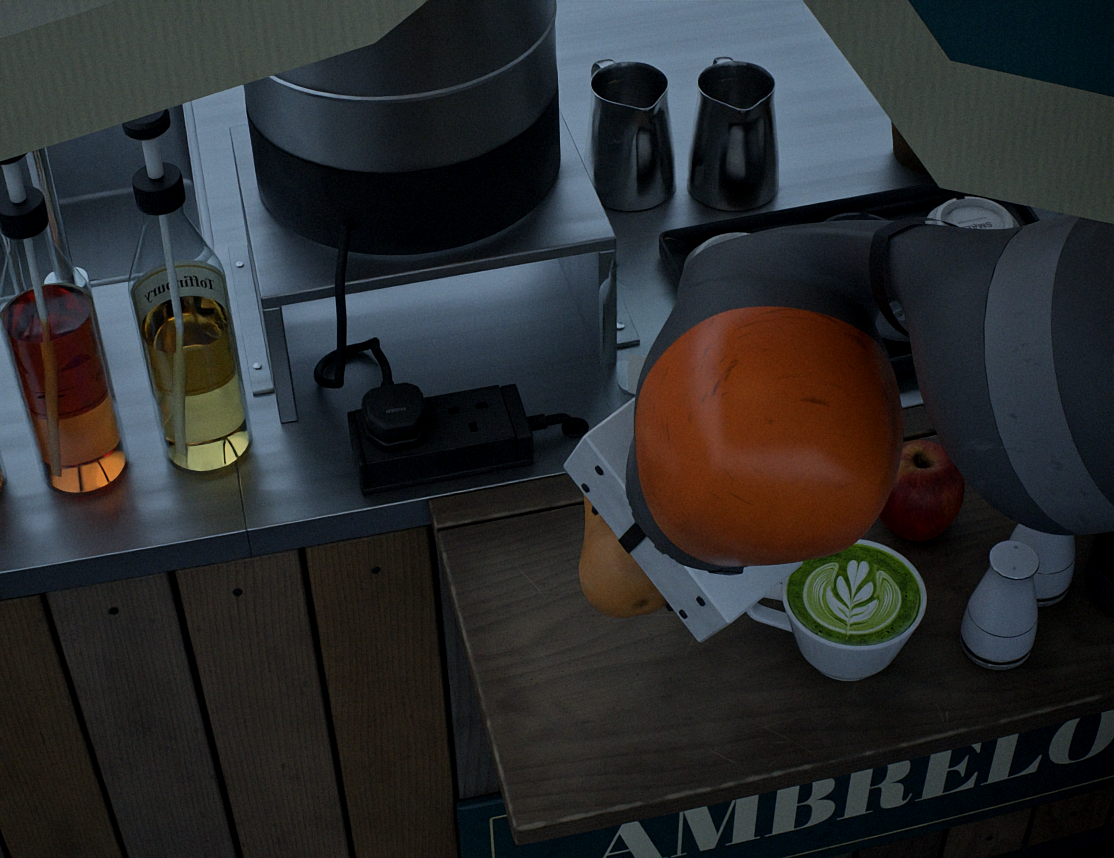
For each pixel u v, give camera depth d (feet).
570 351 5.080
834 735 4.037
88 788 5.231
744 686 4.165
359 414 4.797
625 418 3.500
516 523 4.606
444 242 4.729
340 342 4.718
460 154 4.583
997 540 4.427
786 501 2.739
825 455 2.725
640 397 2.988
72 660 4.892
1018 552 4.008
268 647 4.987
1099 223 2.384
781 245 2.938
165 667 4.970
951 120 0.503
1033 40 0.490
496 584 4.460
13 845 5.342
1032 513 2.470
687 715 4.117
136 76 0.508
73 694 5.029
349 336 5.200
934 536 4.399
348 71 4.414
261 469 4.822
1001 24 0.487
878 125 5.784
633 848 5.822
